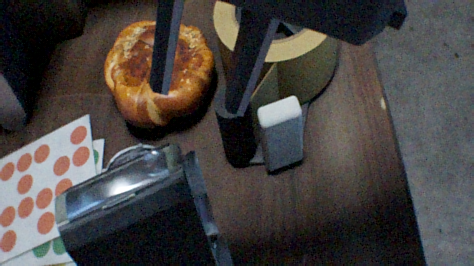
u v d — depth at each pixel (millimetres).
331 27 133
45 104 442
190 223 239
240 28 180
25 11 455
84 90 441
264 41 156
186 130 392
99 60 461
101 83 442
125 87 372
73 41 487
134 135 399
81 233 218
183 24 427
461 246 1030
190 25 464
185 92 368
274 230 330
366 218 322
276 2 129
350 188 337
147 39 412
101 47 472
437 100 1269
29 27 470
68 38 488
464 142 1180
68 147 398
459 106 1245
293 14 132
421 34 1416
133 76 383
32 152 403
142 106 365
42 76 466
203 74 382
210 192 356
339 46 415
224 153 373
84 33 490
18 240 354
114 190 218
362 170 344
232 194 352
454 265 1010
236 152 348
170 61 169
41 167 391
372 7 127
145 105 366
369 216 323
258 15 148
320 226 326
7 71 392
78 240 219
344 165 349
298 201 339
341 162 351
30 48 491
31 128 427
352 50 410
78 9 481
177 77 378
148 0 500
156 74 176
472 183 1111
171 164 224
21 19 461
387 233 313
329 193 338
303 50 344
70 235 218
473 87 1271
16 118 421
